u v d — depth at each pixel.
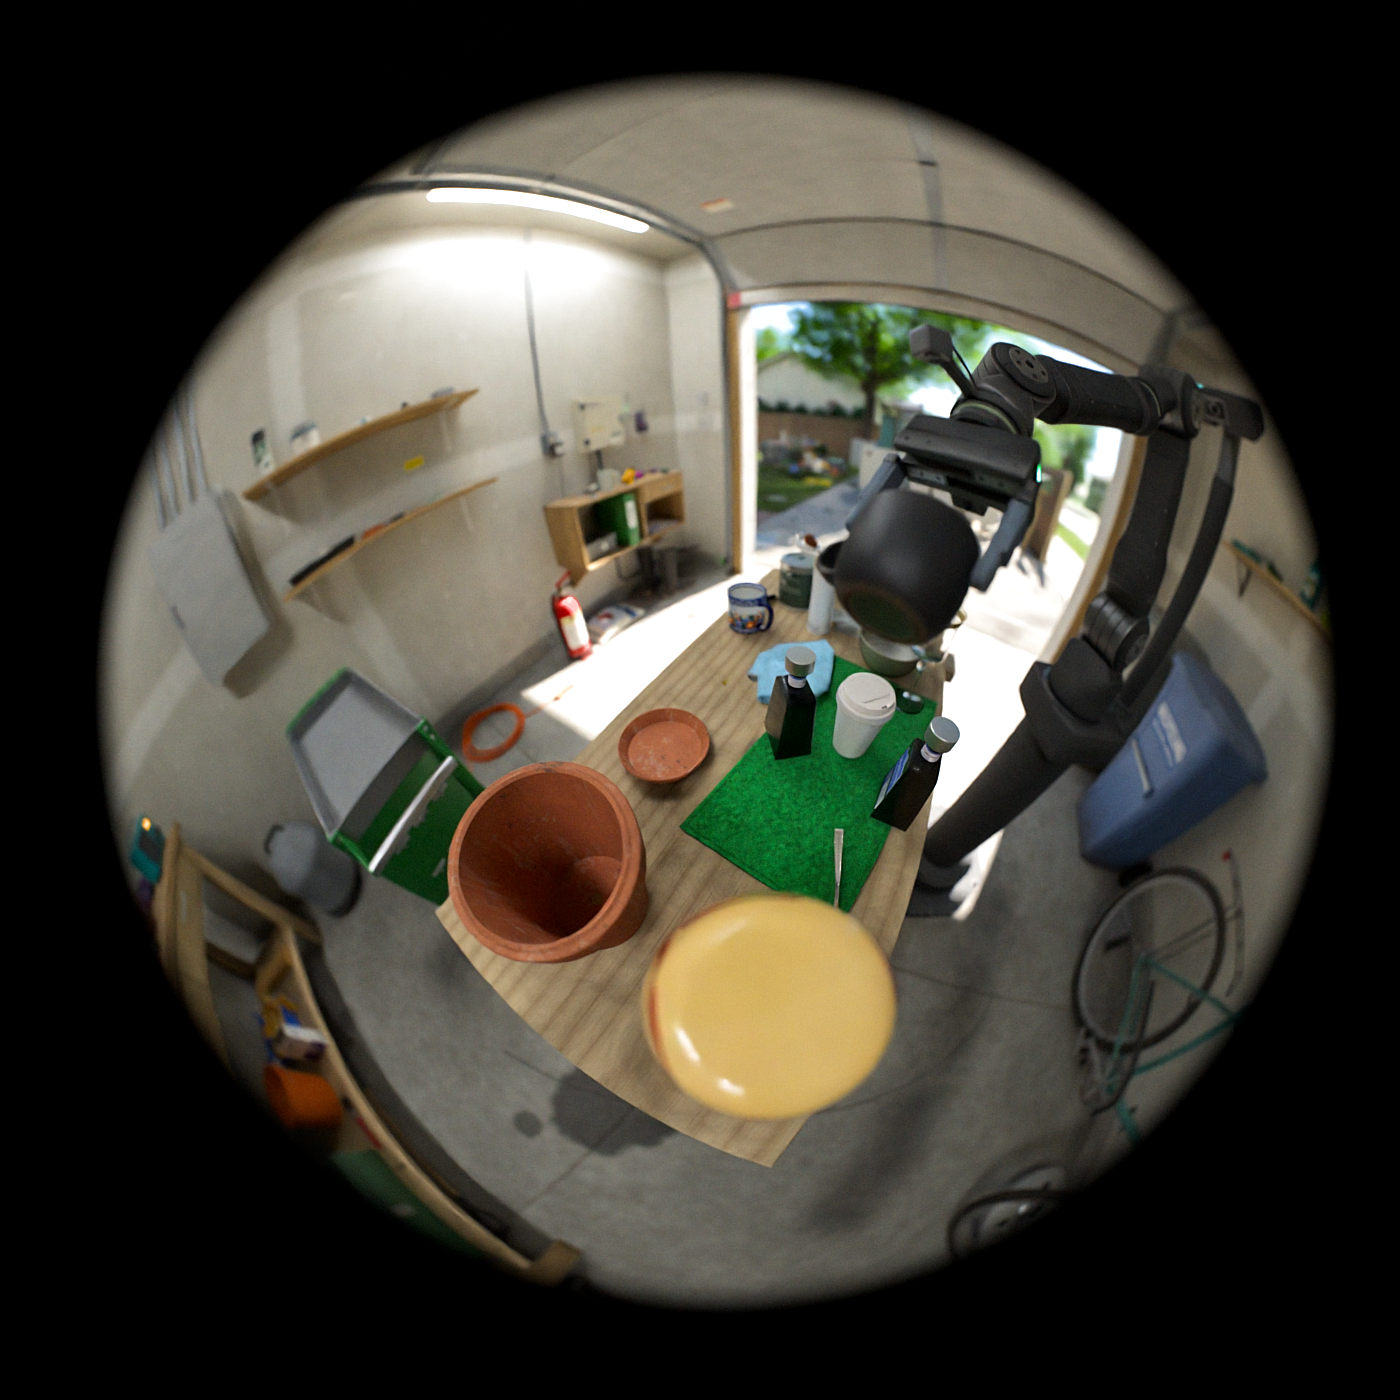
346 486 0.677
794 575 0.803
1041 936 0.708
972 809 0.725
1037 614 2.348
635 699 0.654
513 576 1.618
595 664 1.922
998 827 0.673
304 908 0.668
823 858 0.418
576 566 1.760
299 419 0.339
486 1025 0.621
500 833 0.311
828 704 0.621
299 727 0.576
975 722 1.496
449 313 0.577
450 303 0.542
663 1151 0.378
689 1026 0.104
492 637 1.637
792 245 0.745
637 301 1.254
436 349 0.660
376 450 0.718
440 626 1.339
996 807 0.647
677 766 0.535
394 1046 0.424
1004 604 2.437
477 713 1.609
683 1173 0.314
